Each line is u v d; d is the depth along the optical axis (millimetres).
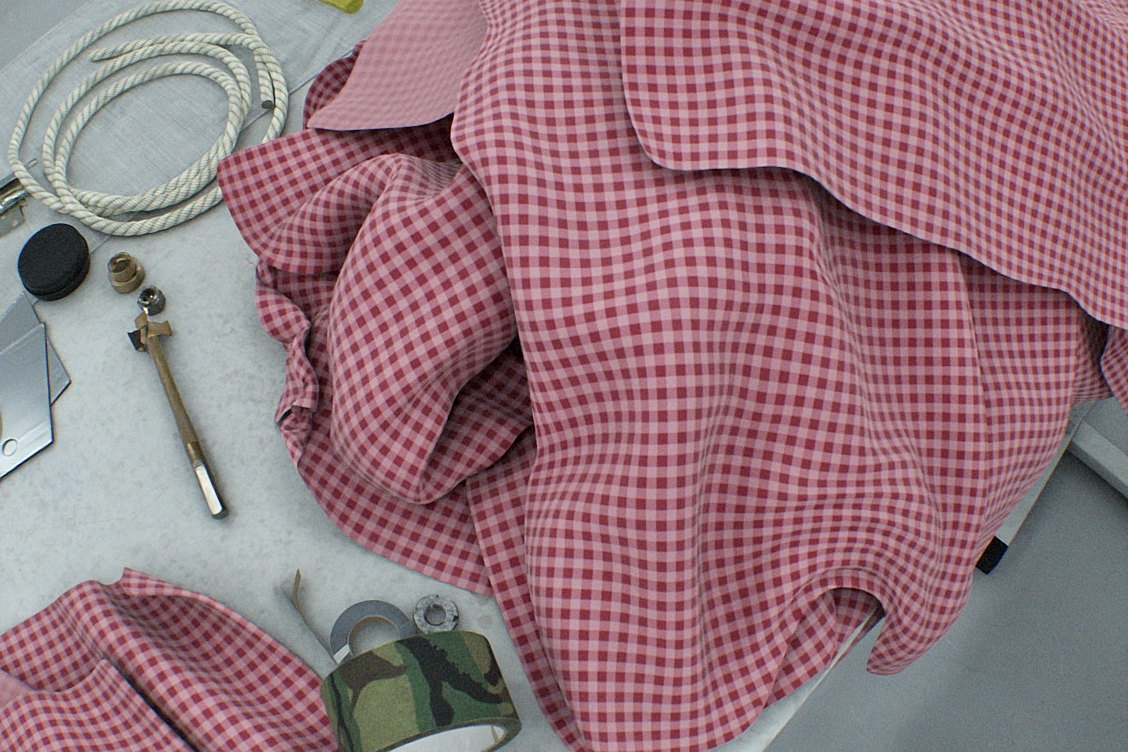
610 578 575
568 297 567
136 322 723
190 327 755
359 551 659
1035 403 678
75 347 750
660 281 558
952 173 625
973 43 635
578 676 563
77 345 750
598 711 558
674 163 580
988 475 629
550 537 590
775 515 592
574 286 570
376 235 618
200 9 952
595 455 585
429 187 644
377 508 671
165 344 748
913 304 636
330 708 530
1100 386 812
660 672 567
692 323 554
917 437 633
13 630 622
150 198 804
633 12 589
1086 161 673
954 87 636
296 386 696
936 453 633
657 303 554
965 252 620
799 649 593
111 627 590
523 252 572
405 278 619
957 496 628
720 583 598
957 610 643
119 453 700
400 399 613
